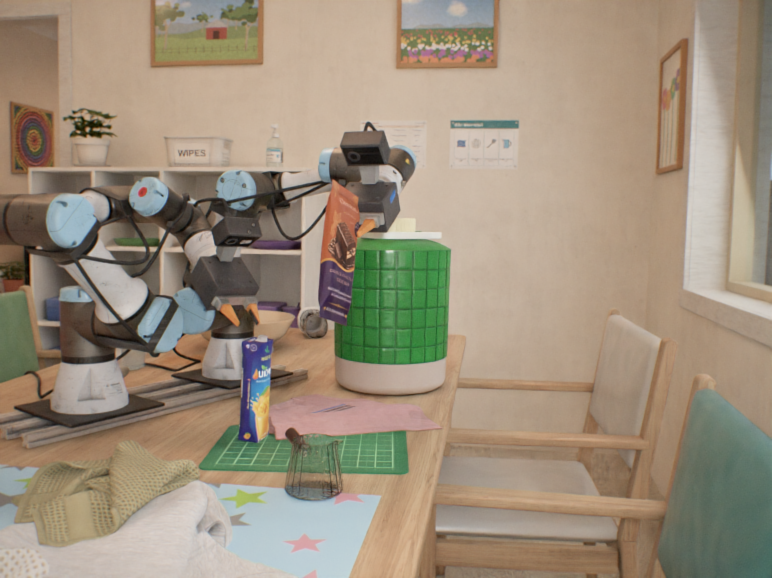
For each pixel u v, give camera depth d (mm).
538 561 1531
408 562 737
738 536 773
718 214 2379
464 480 1808
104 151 3151
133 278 1127
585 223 3065
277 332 1877
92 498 800
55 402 1178
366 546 772
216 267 1161
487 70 3068
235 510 859
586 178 3048
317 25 3156
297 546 767
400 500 902
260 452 1071
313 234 3006
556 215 3080
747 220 2336
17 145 5512
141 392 1389
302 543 775
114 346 1167
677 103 2573
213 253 1179
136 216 1174
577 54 3008
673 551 1002
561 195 3069
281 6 3172
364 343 1433
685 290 2388
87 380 1179
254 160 3252
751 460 797
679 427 2469
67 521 756
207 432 1173
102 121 3343
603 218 3052
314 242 3027
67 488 851
